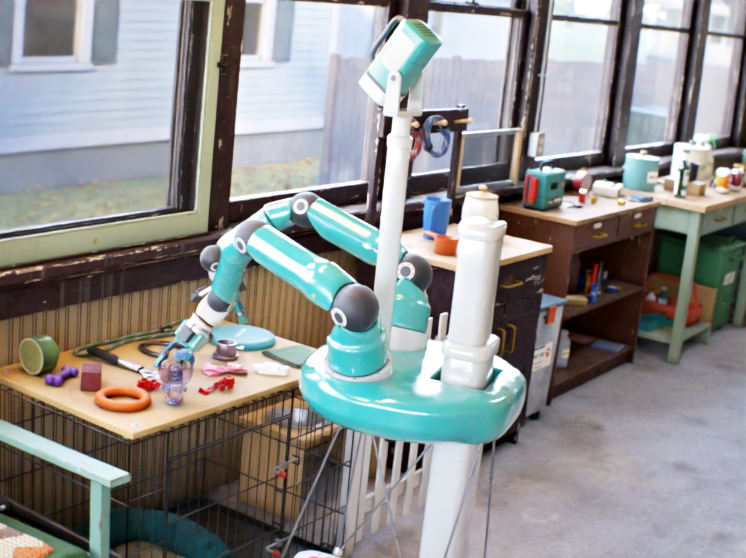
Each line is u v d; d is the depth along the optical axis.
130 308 3.576
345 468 3.642
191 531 3.422
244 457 3.992
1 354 3.192
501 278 4.340
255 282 4.046
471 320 2.757
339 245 3.108
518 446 4.784
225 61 3.643
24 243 3.148
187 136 3.596
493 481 4.412
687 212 5.954
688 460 4.797
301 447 3.848
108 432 3.607
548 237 5.179
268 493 3.956
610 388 5.621
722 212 6.191
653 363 6.086
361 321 2.656
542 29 5.328
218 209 3.807
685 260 5.982
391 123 4.283
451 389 2.734
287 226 3.181
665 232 7.177
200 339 3.058
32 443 2.697
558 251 5.162
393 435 2.664
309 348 3.576
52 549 2.539
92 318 3.452
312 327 4.377
